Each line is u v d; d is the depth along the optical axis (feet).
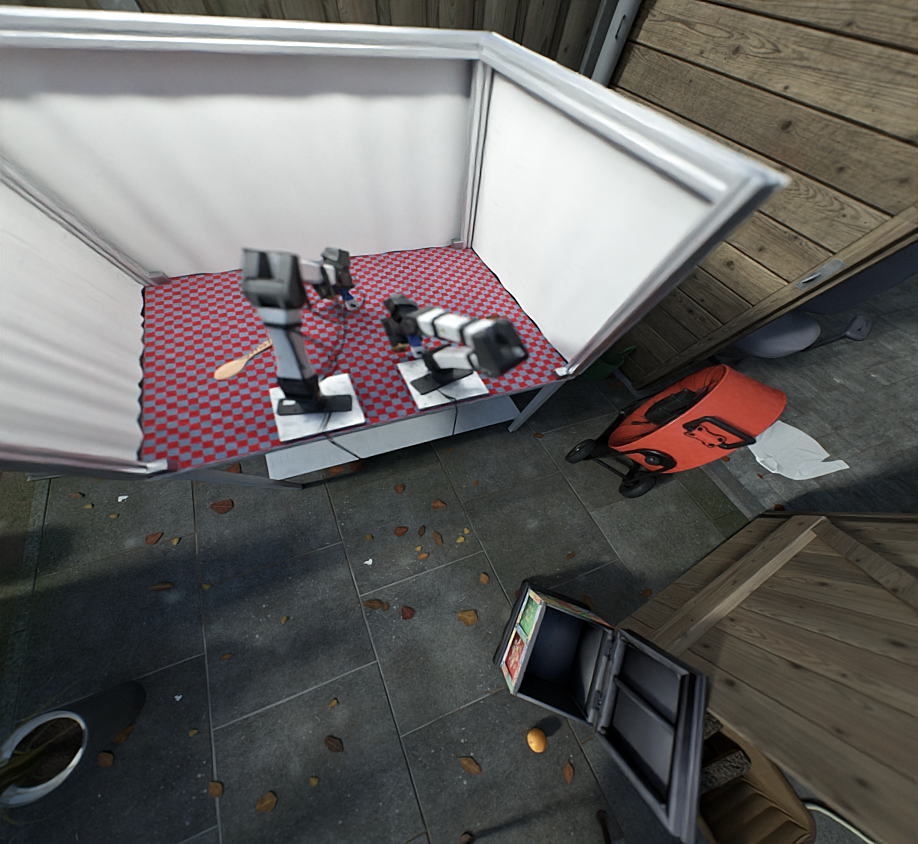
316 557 4.191
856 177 2.697
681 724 2.356
